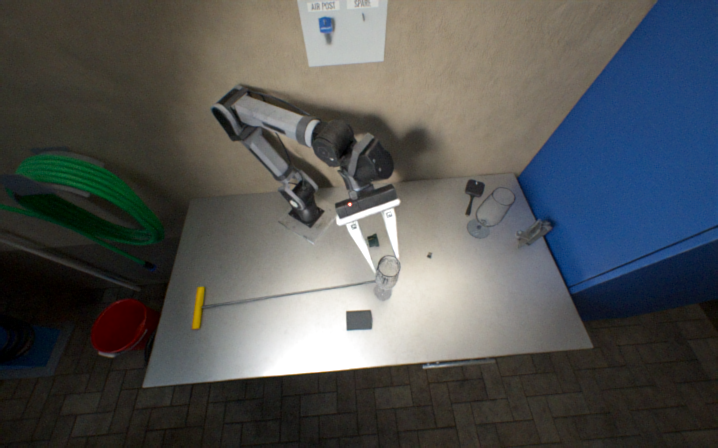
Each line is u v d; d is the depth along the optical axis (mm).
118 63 576
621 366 1476
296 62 603
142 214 910
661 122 548
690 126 503
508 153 923
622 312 1317
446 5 529
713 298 1135
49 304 1730
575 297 869
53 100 636
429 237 883
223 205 967
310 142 531
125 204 840
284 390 1466
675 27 513
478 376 1471
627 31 599
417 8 530
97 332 1419
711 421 1349
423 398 1430
